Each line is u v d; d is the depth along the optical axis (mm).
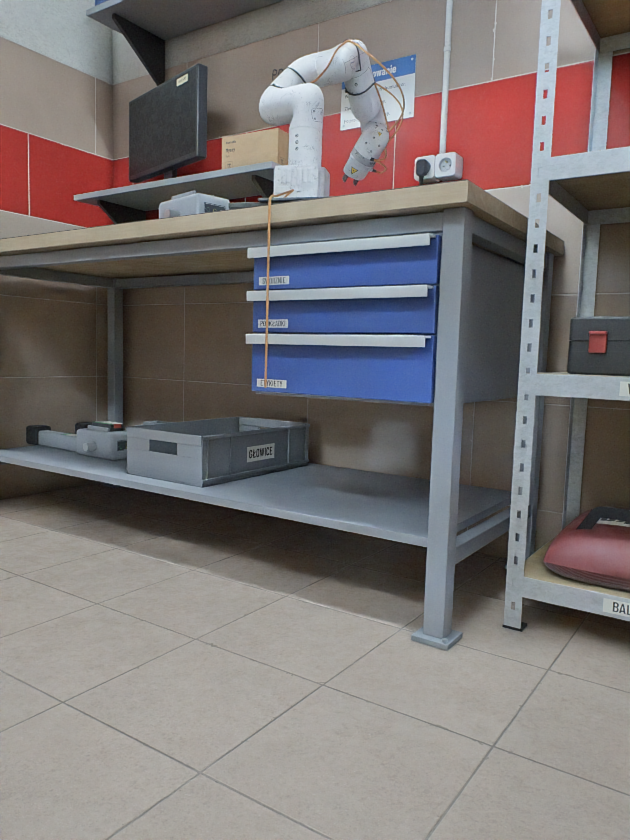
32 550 1879
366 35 2081
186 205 1779
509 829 818
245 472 1922
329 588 1646
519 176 1848
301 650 1296
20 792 859
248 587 1635
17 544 1932
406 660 1267
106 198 2475
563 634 1410
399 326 1334
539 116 1326
